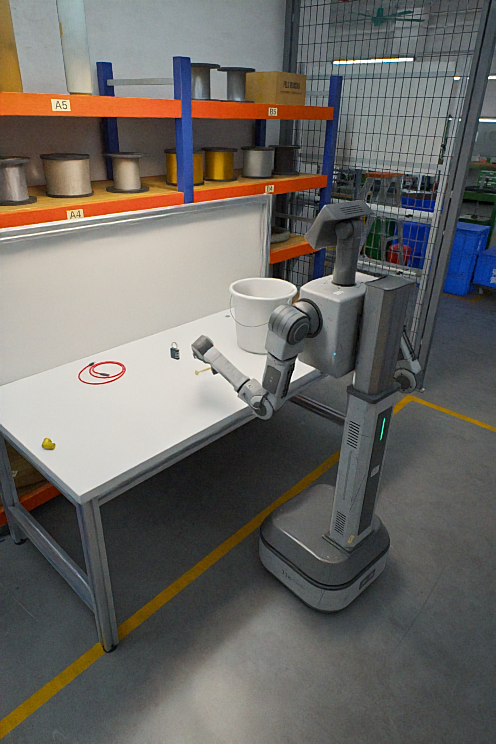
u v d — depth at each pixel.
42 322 1.962
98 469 1.491
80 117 2.497
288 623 1.867
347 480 1.722
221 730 1.538
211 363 1.745
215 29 2.921
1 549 2.145
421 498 2.497
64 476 1.459
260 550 2.038
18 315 1.882
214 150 2.633
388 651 1.778
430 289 3.195
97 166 2.649
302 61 3.548
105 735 1.518
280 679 1.681
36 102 1.719
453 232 2.988
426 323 3.279
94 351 2.186
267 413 1.666
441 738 1.533
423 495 2.517
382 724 1.565
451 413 3.222
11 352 1.910
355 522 1.783
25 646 1.762
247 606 1.927
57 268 1.933
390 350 1.520
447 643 1.811
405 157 3.088
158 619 1.868
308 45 3.222
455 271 5.300
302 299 1.534
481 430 3.055
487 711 1.606
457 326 4.571
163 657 1.739
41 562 2.089
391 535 2.271
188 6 2.743
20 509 2.048
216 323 2.542
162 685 1.654
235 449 2.822
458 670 1.723
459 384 3.576
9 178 1.883
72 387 1.925
